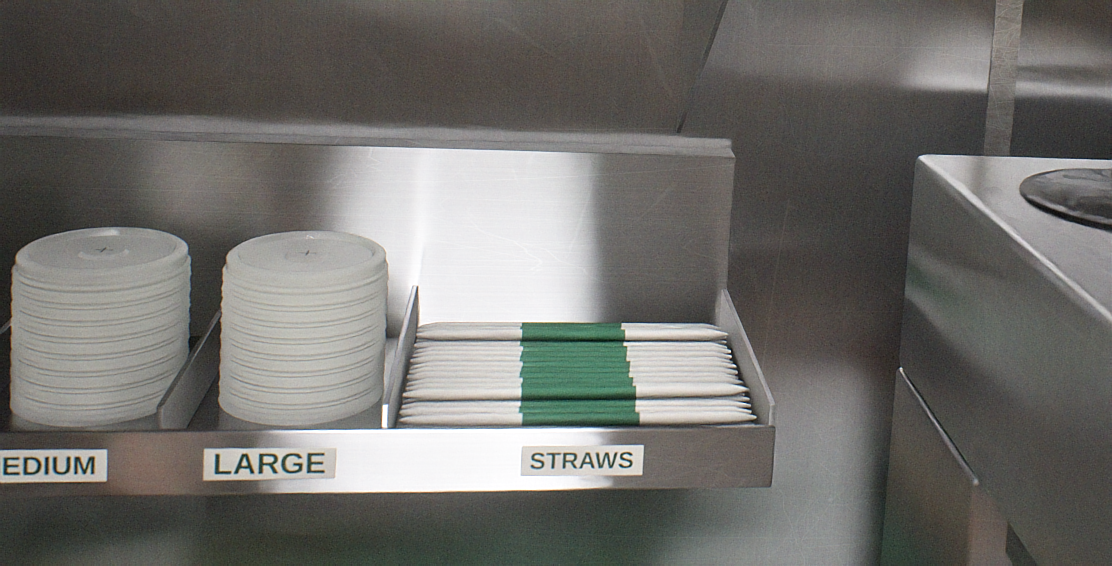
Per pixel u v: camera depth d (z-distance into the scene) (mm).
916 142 1087
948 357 855
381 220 993
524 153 1005
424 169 994
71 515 1010
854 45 1069
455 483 801
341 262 878
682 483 825
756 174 1068
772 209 1074
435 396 843
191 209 969
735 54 1054
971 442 805
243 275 845
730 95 1057
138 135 969
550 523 1073
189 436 772
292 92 1001
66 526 1010
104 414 844
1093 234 772
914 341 927
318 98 1005
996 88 1092
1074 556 655
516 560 1072
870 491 1116
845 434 1107
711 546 1098
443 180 997
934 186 900
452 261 1005
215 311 981
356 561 1051
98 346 948
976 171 906
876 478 1116
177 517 1023
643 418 849
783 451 1099
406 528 1054
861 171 1082
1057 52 1099
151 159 961
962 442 821
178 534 1025
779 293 1083
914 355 925
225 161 970
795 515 1108
